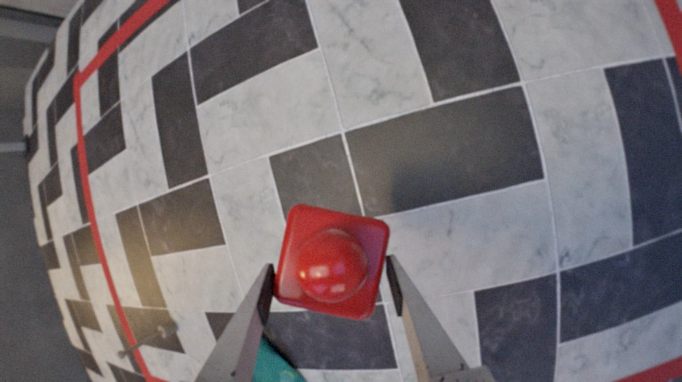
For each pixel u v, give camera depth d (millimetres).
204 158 337
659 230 176
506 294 239
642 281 185
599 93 189
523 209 228
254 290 123
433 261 260
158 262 395
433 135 249
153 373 463
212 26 316
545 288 225
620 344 195
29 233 1019
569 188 211
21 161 1022
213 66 320
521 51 211
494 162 233
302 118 288
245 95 308
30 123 606
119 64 391
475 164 239
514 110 221
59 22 882
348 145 276
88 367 640
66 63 478
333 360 309
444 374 73
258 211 318
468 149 240
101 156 429
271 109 299
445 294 259
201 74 328
